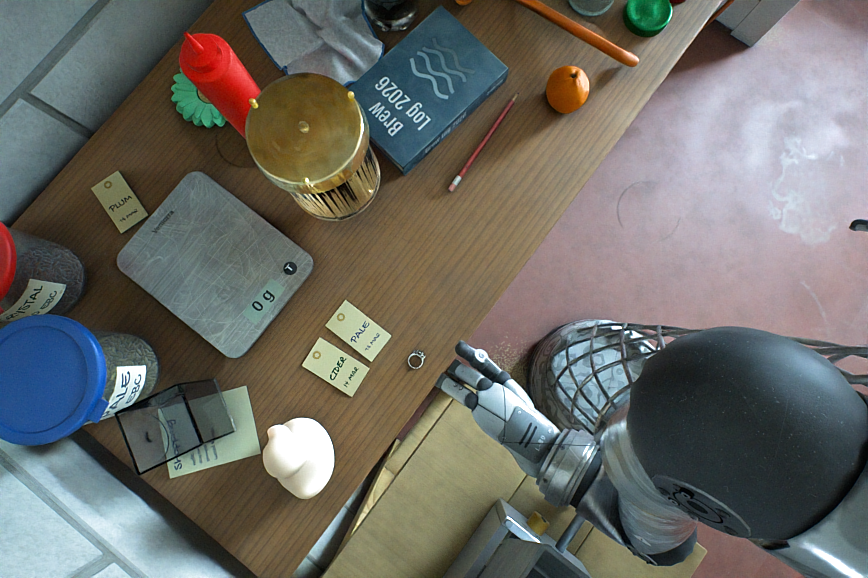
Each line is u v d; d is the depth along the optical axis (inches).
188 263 21.44
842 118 57.57
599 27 23.78
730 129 57.31
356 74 23.26
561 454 12.90
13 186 22.09
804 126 57.41
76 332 17.06
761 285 54.97
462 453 21.94
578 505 12.72
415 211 22.54
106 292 21.97
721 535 51.53
